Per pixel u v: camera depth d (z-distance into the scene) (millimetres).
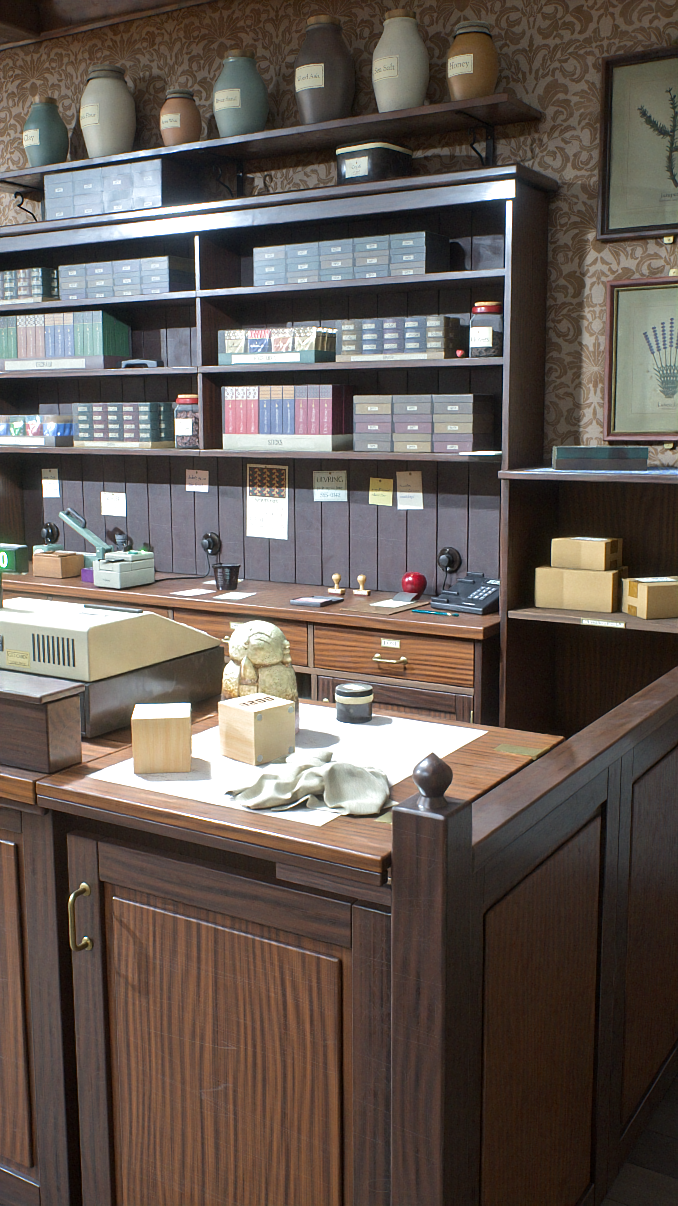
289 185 3828
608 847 2071
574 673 3515
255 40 3824
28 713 1844
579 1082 2043
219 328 3869
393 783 1784
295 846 1558
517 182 3138
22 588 4087
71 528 4517
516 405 3286
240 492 4071
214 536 4142
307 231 3789
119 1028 1837
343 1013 1611
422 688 3328
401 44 3336
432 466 3668
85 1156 1915
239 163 3898
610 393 3341
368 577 3846
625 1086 2294
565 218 3366
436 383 3622
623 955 2202
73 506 4495
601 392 3381
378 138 3572
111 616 2102
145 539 4328
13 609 2182
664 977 2487
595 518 3415
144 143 4112
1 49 4388
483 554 3617
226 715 1906
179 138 3817
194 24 3935
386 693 3394
